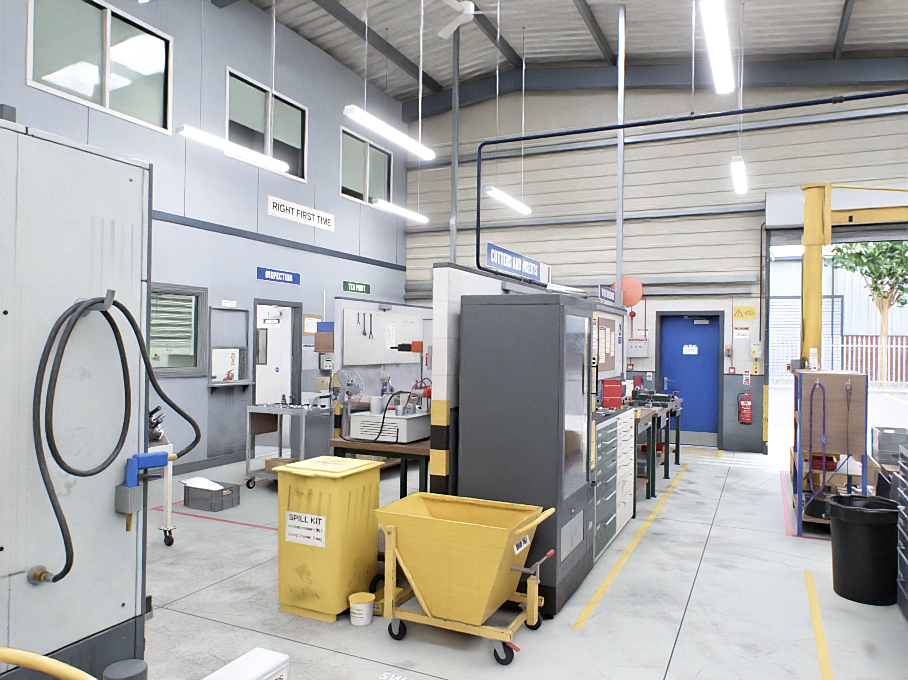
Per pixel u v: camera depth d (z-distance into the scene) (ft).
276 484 23.334
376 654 10.768
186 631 11.510
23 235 4.891
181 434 24.882
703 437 33.424
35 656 4.134
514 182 37.295
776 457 30.624
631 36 31.987
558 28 32.173
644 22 30.405
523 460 12.387
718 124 32.794
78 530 5.308
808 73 30.425
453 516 12.603
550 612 12.133
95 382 5.429
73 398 5.258
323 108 32.582
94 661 5.448
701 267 33.113
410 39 33.548
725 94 32.741
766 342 31.343
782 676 10.245
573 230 35.897
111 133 22.096
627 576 14.575
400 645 11.100
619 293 28.741
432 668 10.333
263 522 18.453
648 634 11.664
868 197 28.752
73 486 5.266
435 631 11.658
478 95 37.404
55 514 4.762
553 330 12.171
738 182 26.177
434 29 32.830
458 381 13.549
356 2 29.989
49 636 5.102
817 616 12.551
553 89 35.874
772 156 31.785
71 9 20.982
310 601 12.089
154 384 5.645
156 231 23.765
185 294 25.047
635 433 19.439
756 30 29.696
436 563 10.901
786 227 30.882
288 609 12.352
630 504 18.804
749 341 31.829
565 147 35.741
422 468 13.359
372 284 36.800
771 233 31.424
